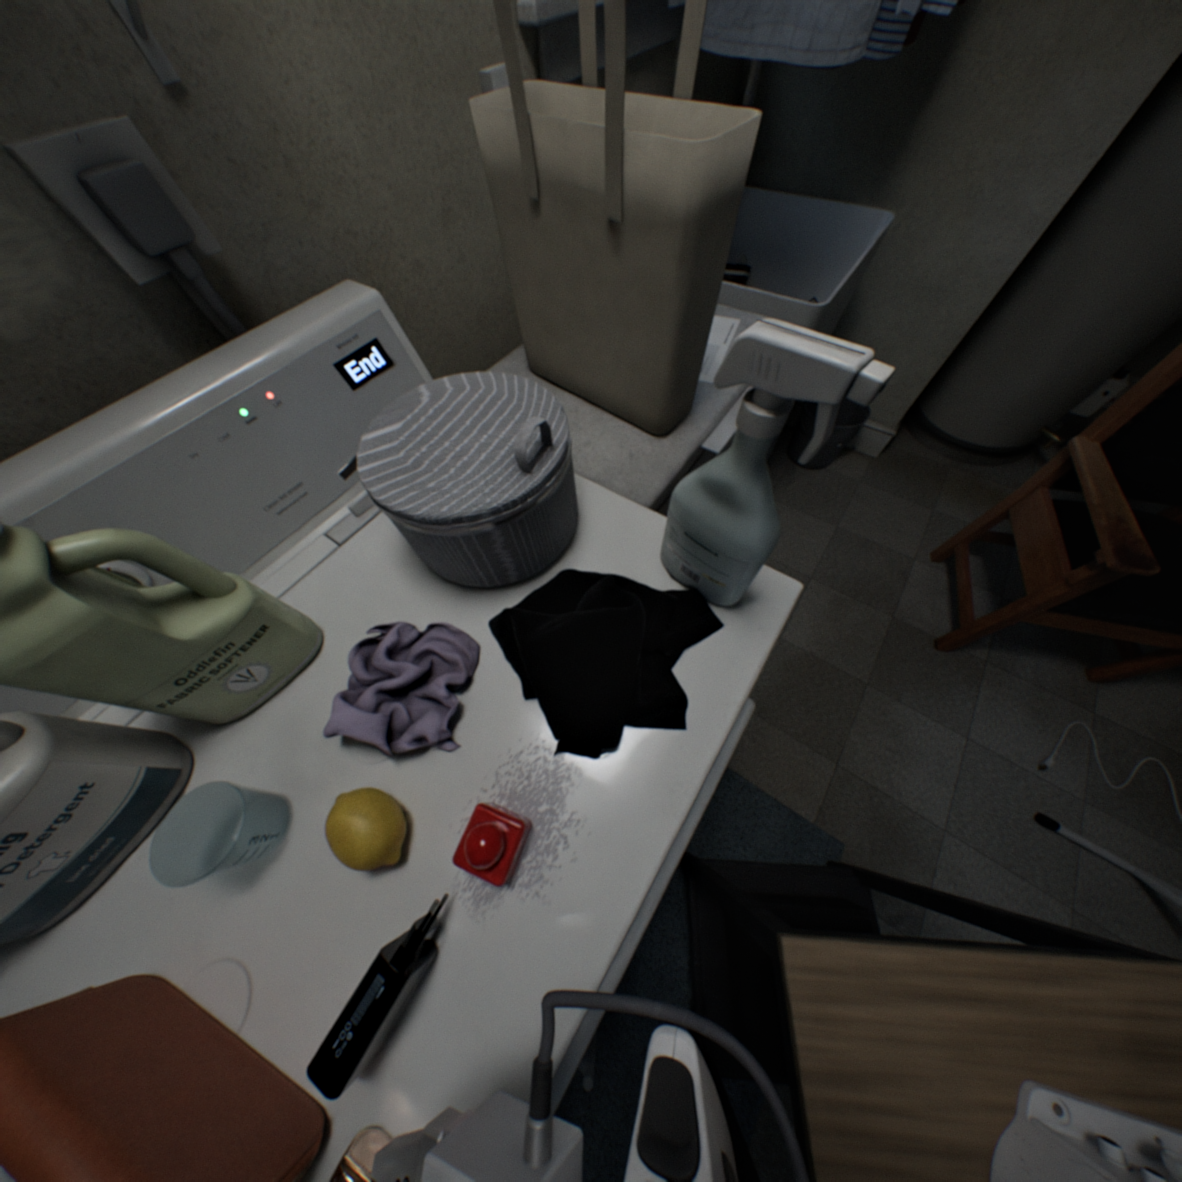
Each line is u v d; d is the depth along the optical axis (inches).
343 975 11.73
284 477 18.72
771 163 50.23
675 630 16.36
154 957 12.16
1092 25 33.18
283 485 18.78
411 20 21.01
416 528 13.92
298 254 21.90
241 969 11.91
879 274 52.06
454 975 11.61
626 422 26.83
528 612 16.46
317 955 11.99
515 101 16.84
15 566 9.02
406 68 21.78
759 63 31.32
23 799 10.52
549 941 11.88
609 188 16.74
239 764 14.84
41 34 13.61
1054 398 56.42
